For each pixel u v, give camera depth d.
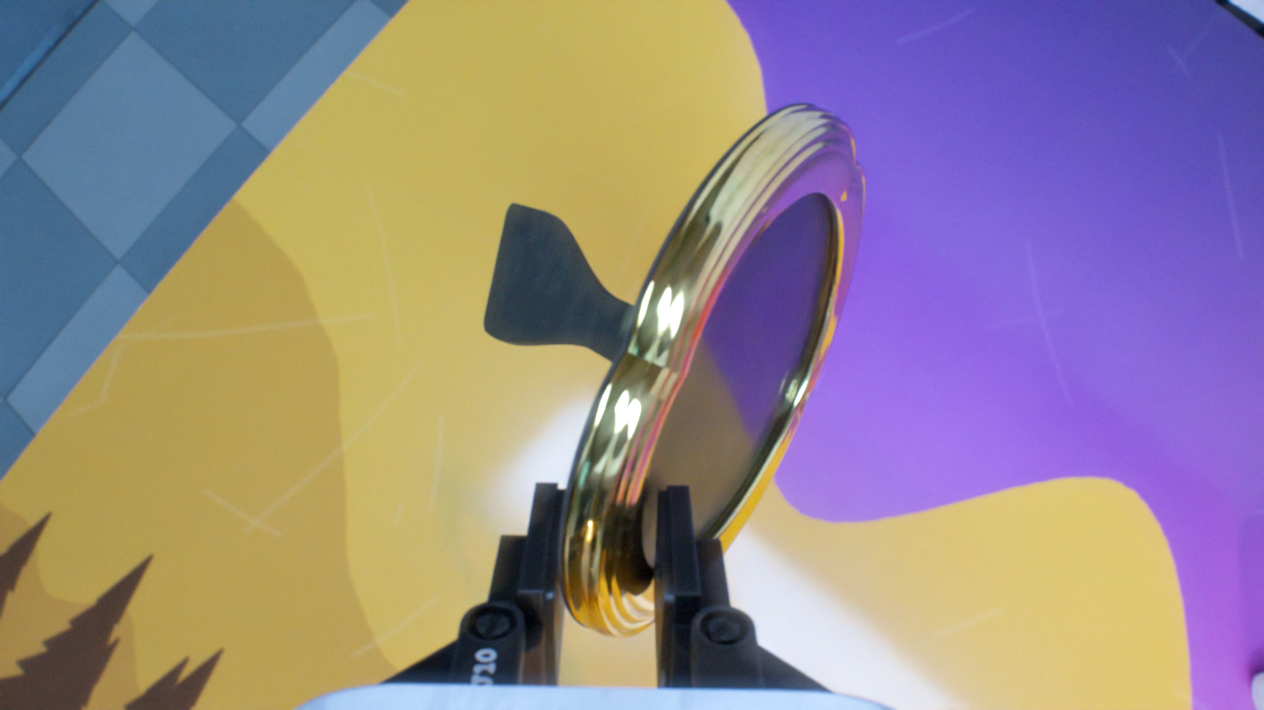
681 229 0.157
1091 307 0.564
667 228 0.591
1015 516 0.546
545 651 0.174
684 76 0.607
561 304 0.257
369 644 0.559
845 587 0.546
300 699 0.556
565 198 0.598
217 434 0.587
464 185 0.604
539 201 0.599
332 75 1.440
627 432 0.155
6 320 1.410
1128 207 0.573
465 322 0.589
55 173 1.448
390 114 0.617
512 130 0.609
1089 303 0.565
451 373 0.584
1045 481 0.549
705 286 0.158
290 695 0.556
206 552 0.575
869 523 0.552
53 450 0.593
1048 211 0.576
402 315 0.592
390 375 0.586
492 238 0.597
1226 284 0.561
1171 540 0.537
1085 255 0.570
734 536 0.290
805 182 0.192
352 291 0.597
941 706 0.531
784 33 0.608
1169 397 0.552
